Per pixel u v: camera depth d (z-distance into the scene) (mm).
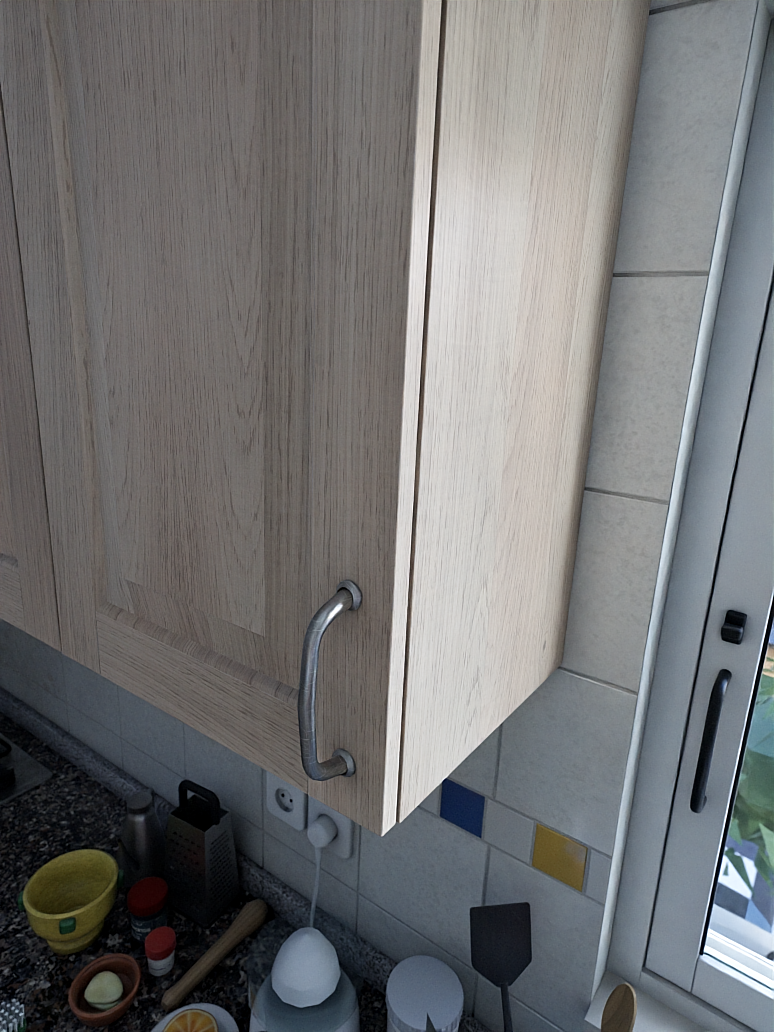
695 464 658
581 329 578
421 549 429
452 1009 814
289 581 477
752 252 596
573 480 637
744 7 522
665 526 633
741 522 650
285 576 478
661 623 707
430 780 508
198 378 485
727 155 546
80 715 1428
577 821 753
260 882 1116
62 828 1271
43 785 1383
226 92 415
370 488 409
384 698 437
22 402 640
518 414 508
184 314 480
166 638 580
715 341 627
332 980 843
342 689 459
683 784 737
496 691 583
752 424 628
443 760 520
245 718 532
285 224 413
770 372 611
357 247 379
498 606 550
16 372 635
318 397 419
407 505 408
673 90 559
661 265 590
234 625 519
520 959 781
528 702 760
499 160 413
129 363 530
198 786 1071
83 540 625
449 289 395
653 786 751
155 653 591
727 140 544
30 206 565
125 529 582
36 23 510
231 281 445
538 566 607
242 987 986
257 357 445
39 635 719
